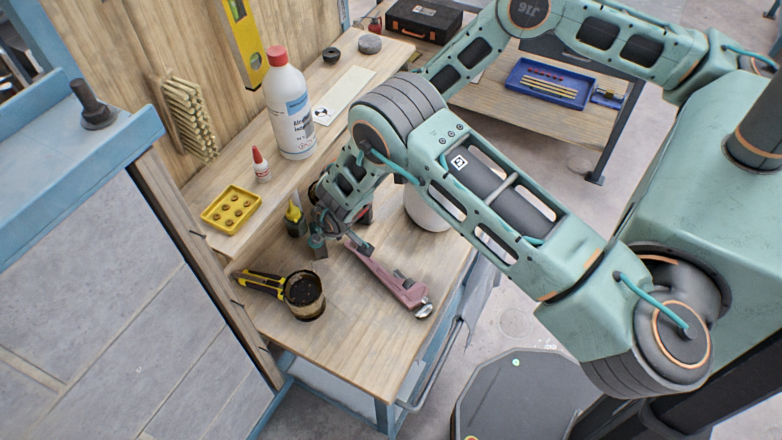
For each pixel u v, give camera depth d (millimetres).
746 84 625
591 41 723
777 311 478
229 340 861
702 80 700
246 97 956
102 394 620
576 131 2361
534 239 485
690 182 526
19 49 2698
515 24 709
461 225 536
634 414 916
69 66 614
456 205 538
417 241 1179
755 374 647
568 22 700
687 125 614
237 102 938
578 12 689
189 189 878
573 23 699
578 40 732
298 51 1052
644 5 2010
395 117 515
